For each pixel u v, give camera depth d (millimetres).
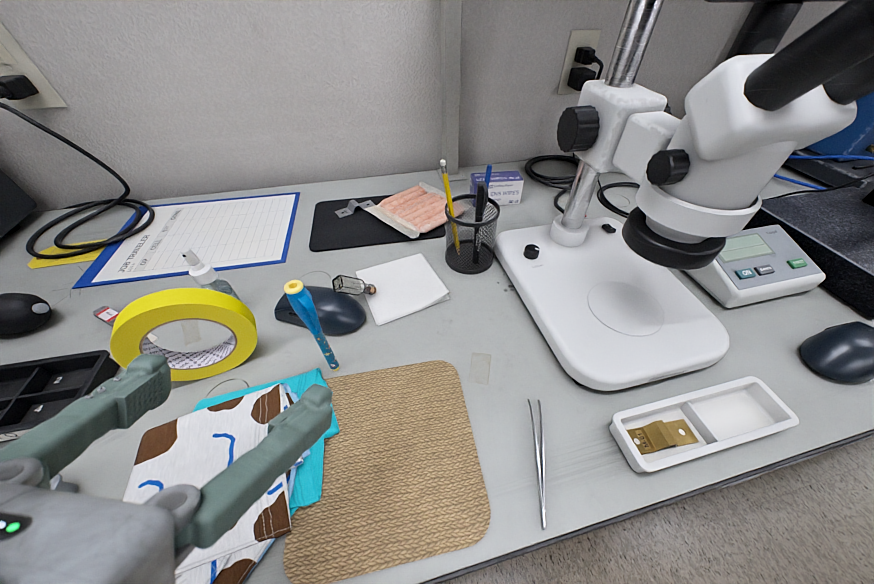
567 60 683
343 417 348
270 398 336
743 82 206
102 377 363
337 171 735
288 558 266
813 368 391
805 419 355
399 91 651
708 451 306
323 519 285
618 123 340
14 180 599
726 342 382
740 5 695
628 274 461
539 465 306
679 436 335
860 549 962
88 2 470
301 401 200
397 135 711
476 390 374
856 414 360
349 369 391
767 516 1016
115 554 96
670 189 278
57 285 481
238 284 488
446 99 616
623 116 335
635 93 339
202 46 533
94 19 483
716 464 322
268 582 258
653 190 287
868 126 651
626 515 293
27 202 577
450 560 269
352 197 666
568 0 612
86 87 533
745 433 319
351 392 368
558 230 494
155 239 557
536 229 534
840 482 1085
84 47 501
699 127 233
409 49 605
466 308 460
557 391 374
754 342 426
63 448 146
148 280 491
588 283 447
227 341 380
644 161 321
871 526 1002
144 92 556
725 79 212
